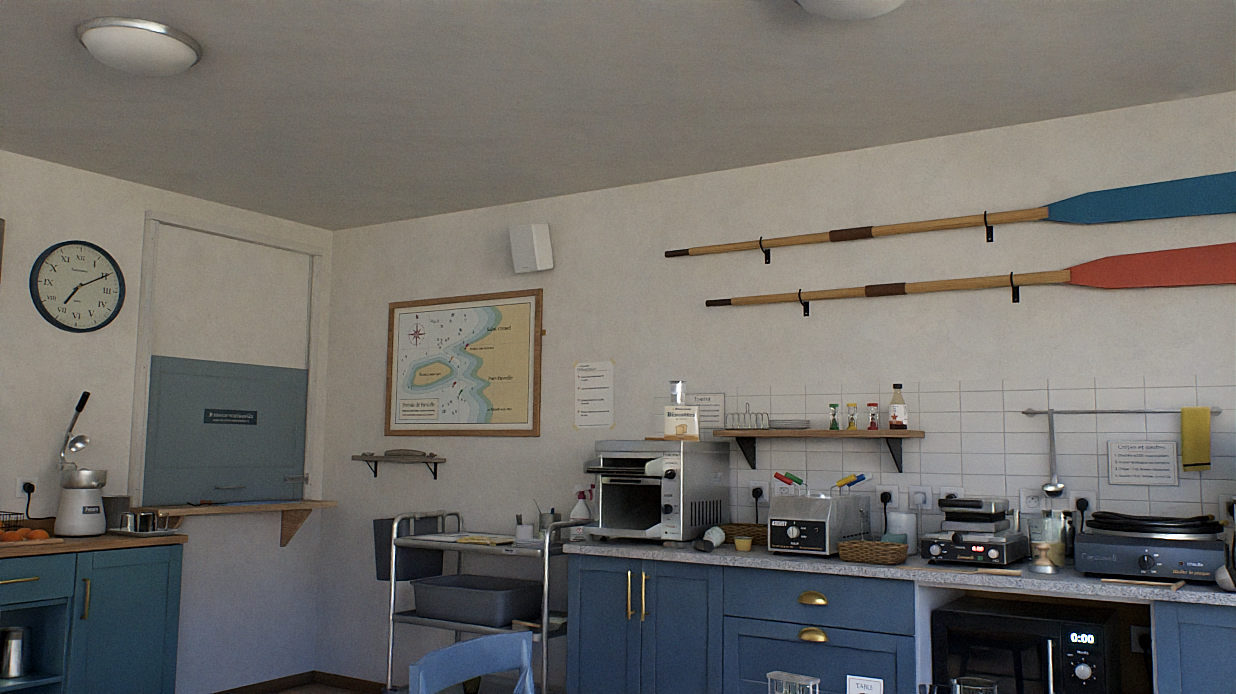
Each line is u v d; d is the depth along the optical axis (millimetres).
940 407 3661
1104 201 3382
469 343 4914
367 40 2935
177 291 4722
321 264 5403
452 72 3177
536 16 2758
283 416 5176
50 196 4238
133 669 3905
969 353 3630
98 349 4385
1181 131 3327
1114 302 3388
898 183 3833
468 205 4919
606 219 4554
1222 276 3175
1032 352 3514
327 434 5415
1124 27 2784
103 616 3813
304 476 5255
